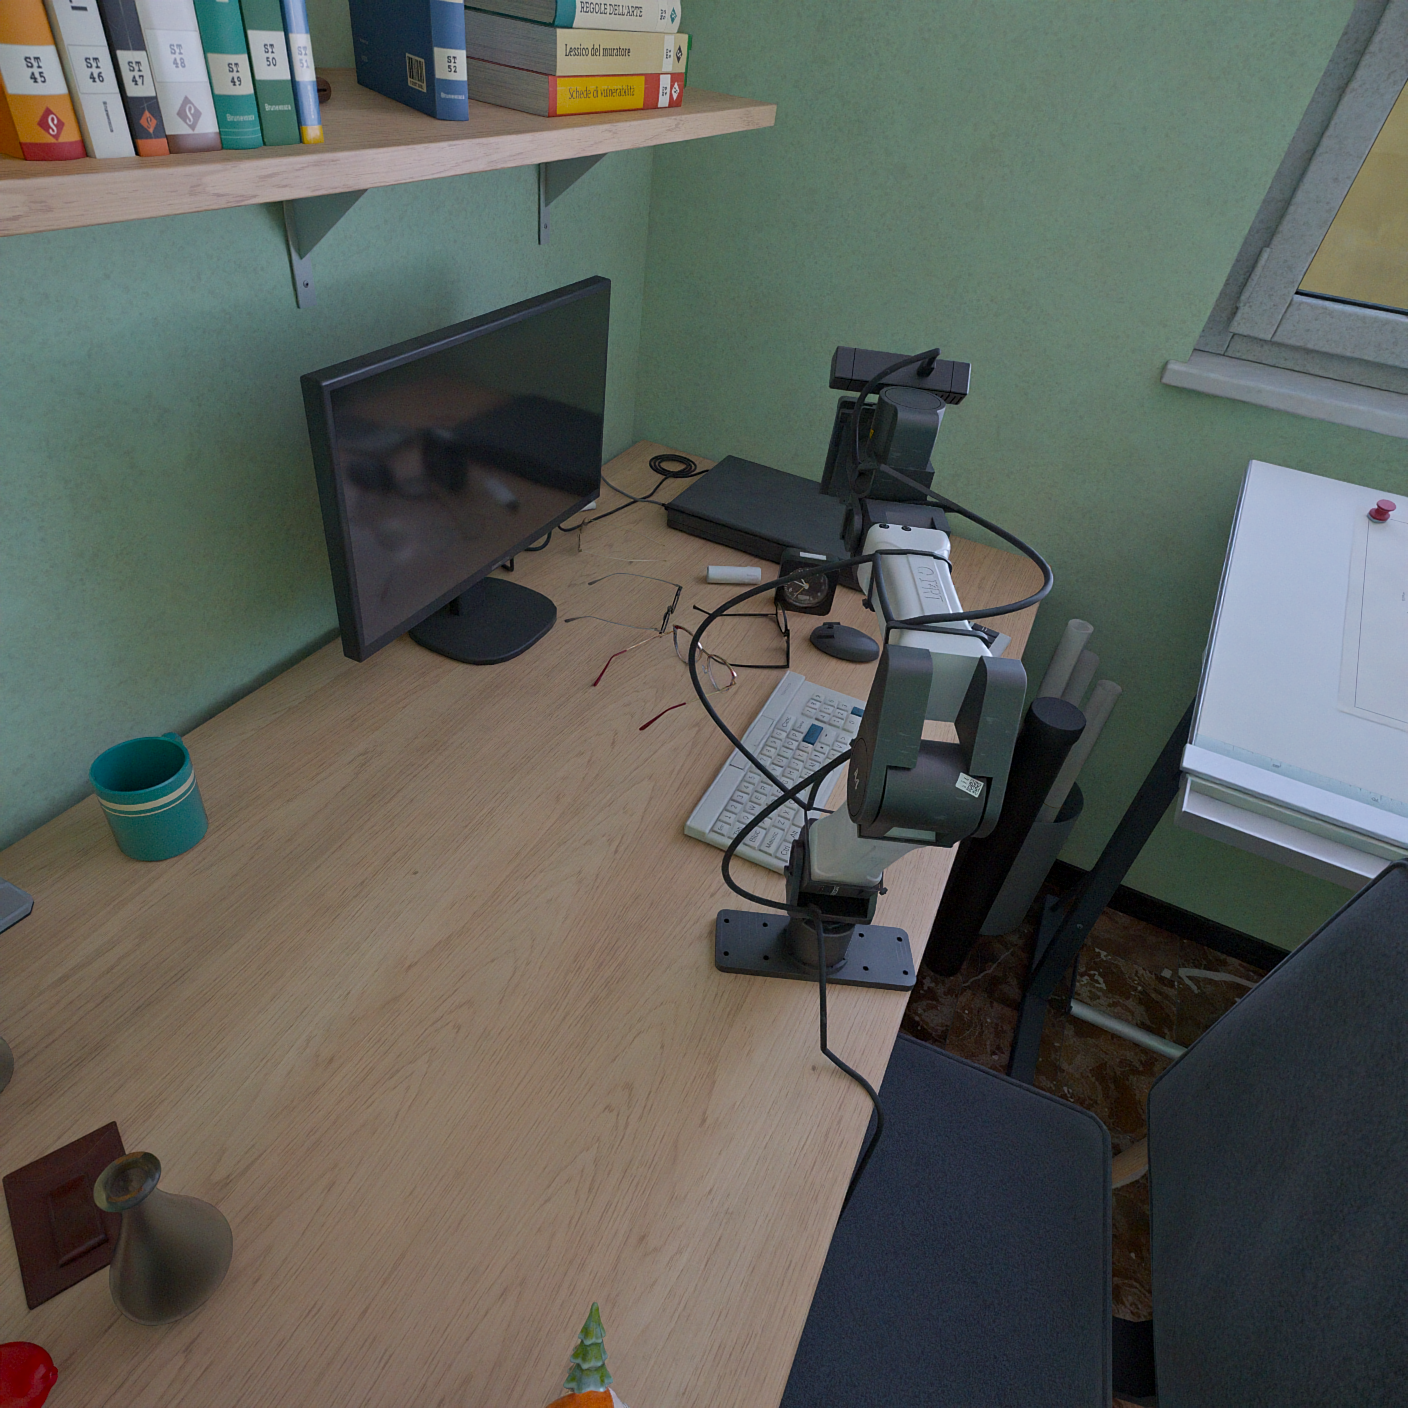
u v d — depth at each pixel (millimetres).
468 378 1027
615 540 1536
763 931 922
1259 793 1025
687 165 1588
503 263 1332
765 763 1111
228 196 583
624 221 1593
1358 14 1237
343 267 1071
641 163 1579
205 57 571
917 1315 938
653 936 913
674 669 1270
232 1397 600
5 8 476
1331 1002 780
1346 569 1260
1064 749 1449
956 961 1792
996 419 1591
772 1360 648
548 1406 532
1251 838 998
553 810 1031
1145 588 1637
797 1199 734
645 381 1837
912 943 947
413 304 1194
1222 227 1328
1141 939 1968
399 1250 673
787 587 1415
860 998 887
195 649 1070
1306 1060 784
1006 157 1390
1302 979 831
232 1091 747
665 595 1419
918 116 1410
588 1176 727
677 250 1672
